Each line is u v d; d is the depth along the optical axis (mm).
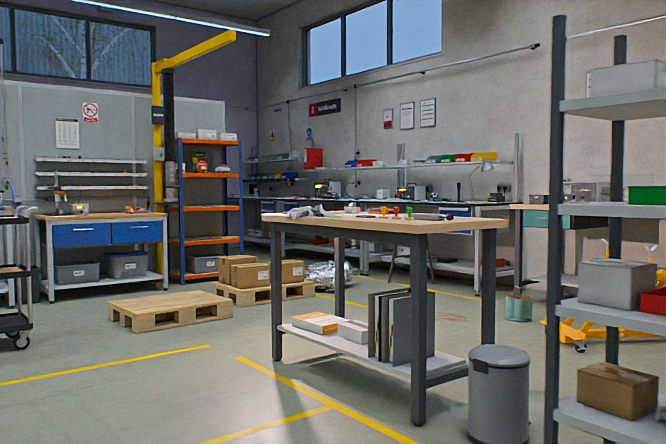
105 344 3835
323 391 2935
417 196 6611
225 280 5347
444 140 6640
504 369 2236
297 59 8992
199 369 3299
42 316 4683
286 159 8683
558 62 1852
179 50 9137
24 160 5560
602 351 3625
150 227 5700
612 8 5032
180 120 6509
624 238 5029
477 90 6235
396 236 2557
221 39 4846
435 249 6821
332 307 4987
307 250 8984
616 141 2122
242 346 3773
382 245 7305
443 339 3926
